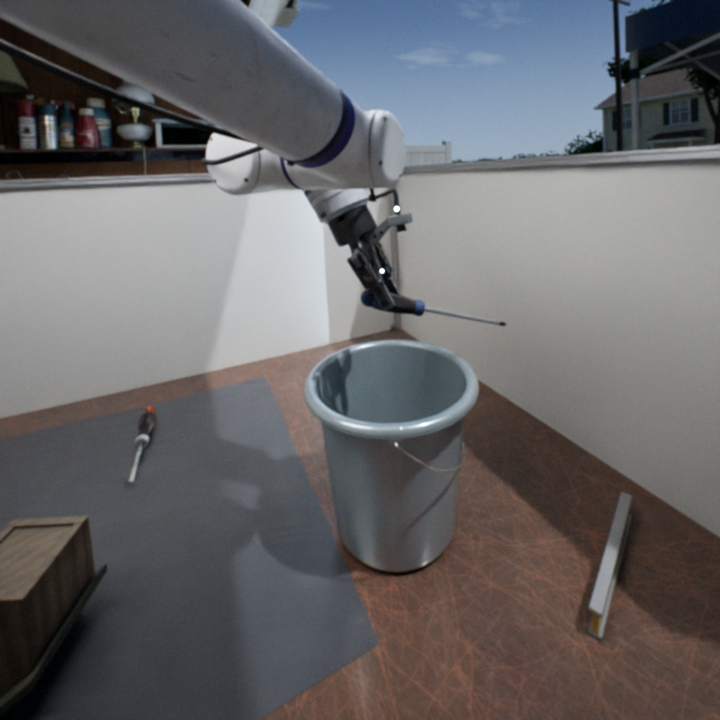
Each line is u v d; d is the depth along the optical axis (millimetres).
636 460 703
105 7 205
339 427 525
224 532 639
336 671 445
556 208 841
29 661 408
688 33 1916
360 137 432
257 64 292
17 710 411
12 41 1739
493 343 1042
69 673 445
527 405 941
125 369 1102
